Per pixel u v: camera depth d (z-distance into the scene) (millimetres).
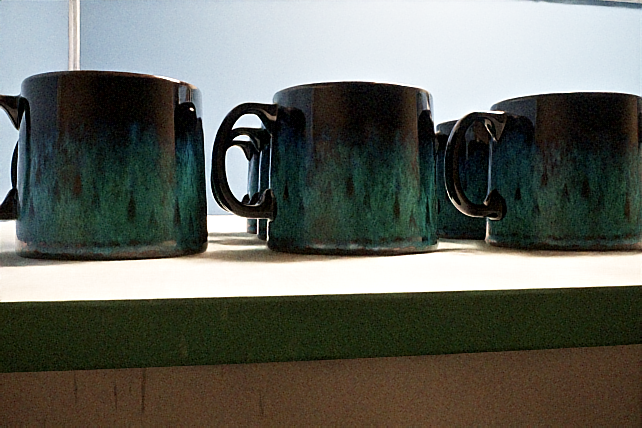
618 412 216
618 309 205
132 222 298
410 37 1538
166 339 179
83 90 294
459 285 206
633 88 1648
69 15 1379
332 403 198
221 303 182
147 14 1427
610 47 1634
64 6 1337
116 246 294
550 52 1604
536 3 1595
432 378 204
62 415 184
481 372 207
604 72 1632
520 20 1588
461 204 376
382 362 201
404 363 202
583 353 214
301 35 1490
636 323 206
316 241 325
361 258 308
